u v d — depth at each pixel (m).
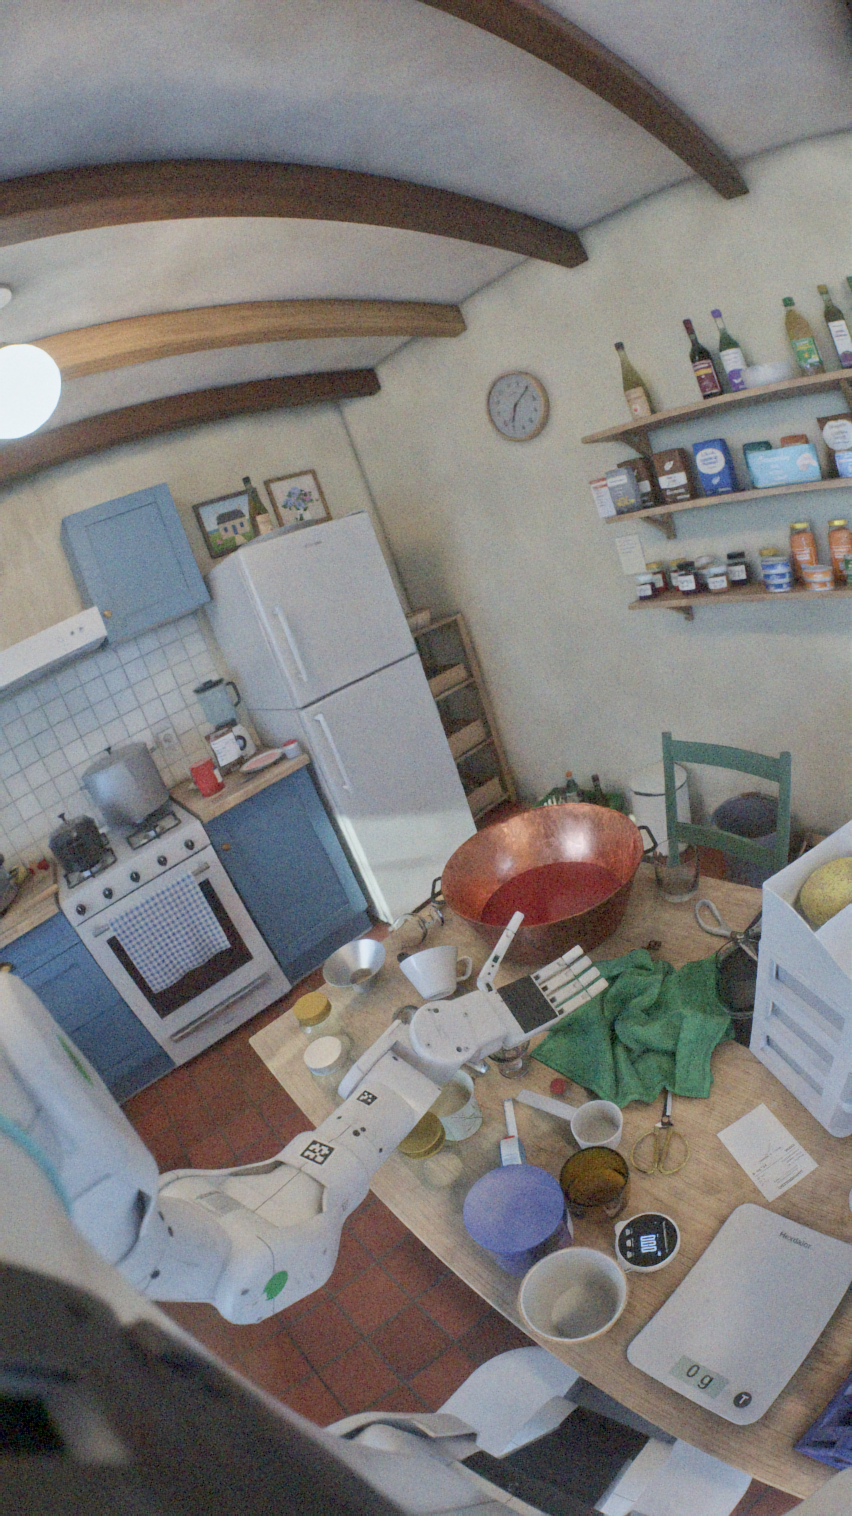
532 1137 0.625
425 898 2.493
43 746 2.009
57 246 0.657
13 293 0.726
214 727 2.323
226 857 1.995
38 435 1.490
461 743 2.897
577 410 1.720
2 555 1.786
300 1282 0.312
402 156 0.752
